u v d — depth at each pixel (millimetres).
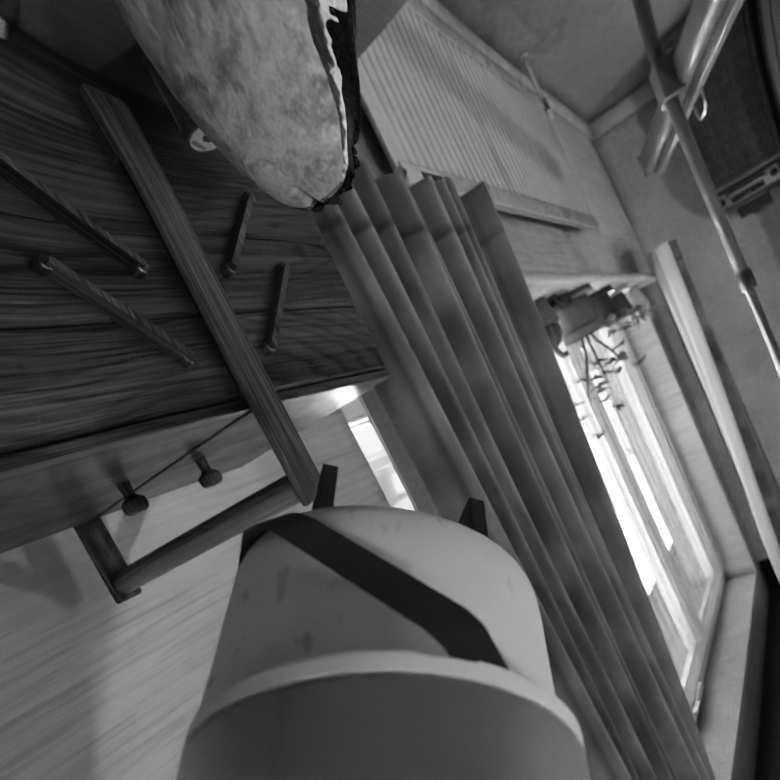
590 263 2109
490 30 1848
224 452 470
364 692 96
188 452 408
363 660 99
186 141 362
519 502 717
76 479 319
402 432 639
